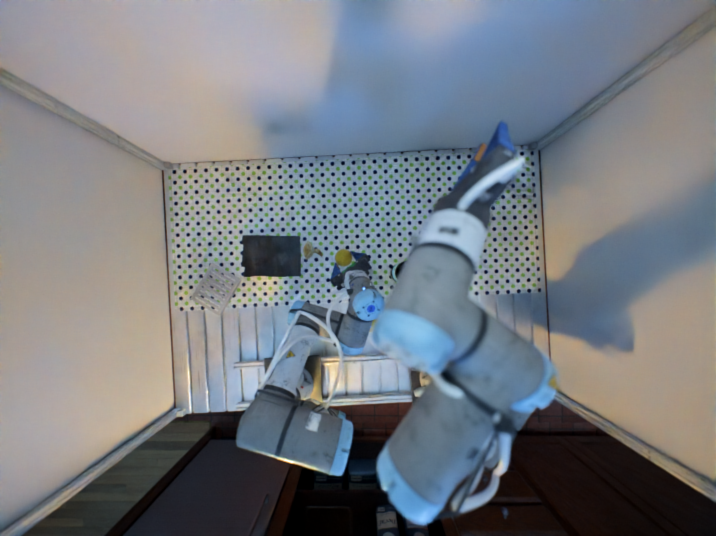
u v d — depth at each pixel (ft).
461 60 1.471
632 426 1.777
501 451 0.713
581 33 1.339
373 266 2.522
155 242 2.398
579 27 1.305
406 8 1.167
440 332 0.539
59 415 1.582
